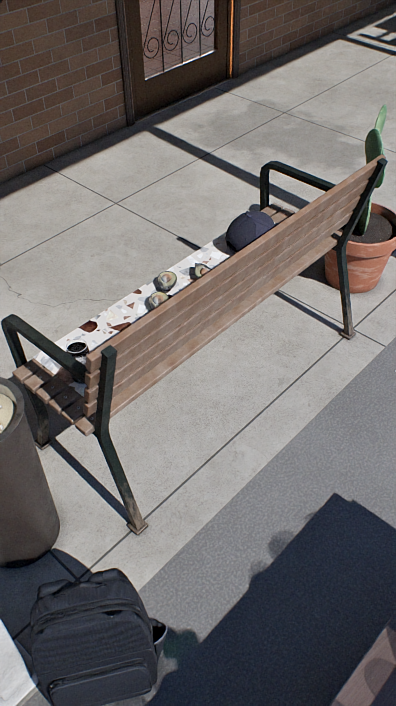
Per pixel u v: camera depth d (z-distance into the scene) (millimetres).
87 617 1397
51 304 2807
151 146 3859
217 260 2309
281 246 1923
